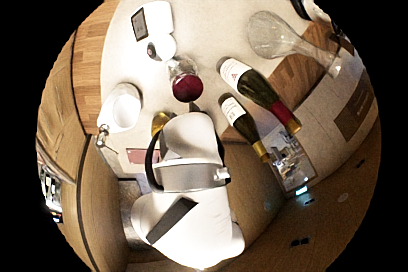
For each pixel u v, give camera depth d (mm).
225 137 2560
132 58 164
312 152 2019
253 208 1743
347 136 958
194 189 66
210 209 63
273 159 5148
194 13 118
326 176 1508
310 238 427
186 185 66
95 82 542
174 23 131
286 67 1216
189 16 124
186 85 137
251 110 1998
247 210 1652
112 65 145
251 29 176
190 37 179
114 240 776
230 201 1634
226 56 255
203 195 66
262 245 978
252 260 699
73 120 472
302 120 2310
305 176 3617
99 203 882
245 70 184
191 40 188
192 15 123
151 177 65
